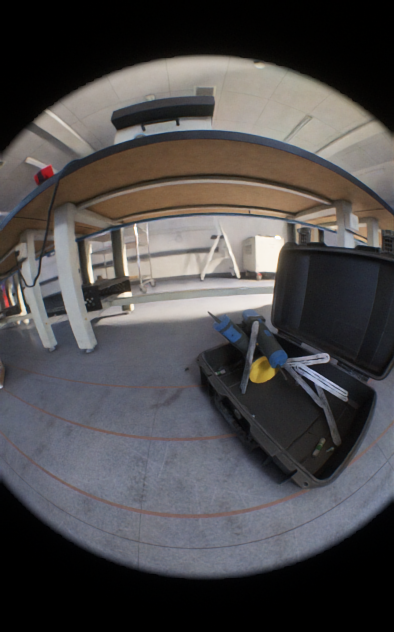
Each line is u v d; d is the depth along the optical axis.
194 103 0.157
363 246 0.238
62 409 0.302
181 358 0.608
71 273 0.491
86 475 0.147
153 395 0.422
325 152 1.059
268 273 3.173
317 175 0.321
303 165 0.291
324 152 1.071
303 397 0.354
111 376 0.493
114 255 1.038
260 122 0.892
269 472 0.188
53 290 2.840
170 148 0.263
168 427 0.319
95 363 0.561
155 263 2.944
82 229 0.777
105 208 0.592
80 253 0.984
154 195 0.597
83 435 0.246
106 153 0.212
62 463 0.145
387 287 0.208
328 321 0.403
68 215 0.397
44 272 2.611
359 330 0.302
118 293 1.036
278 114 0.638
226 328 0.410
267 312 1.045
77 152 0.852
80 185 0.303
